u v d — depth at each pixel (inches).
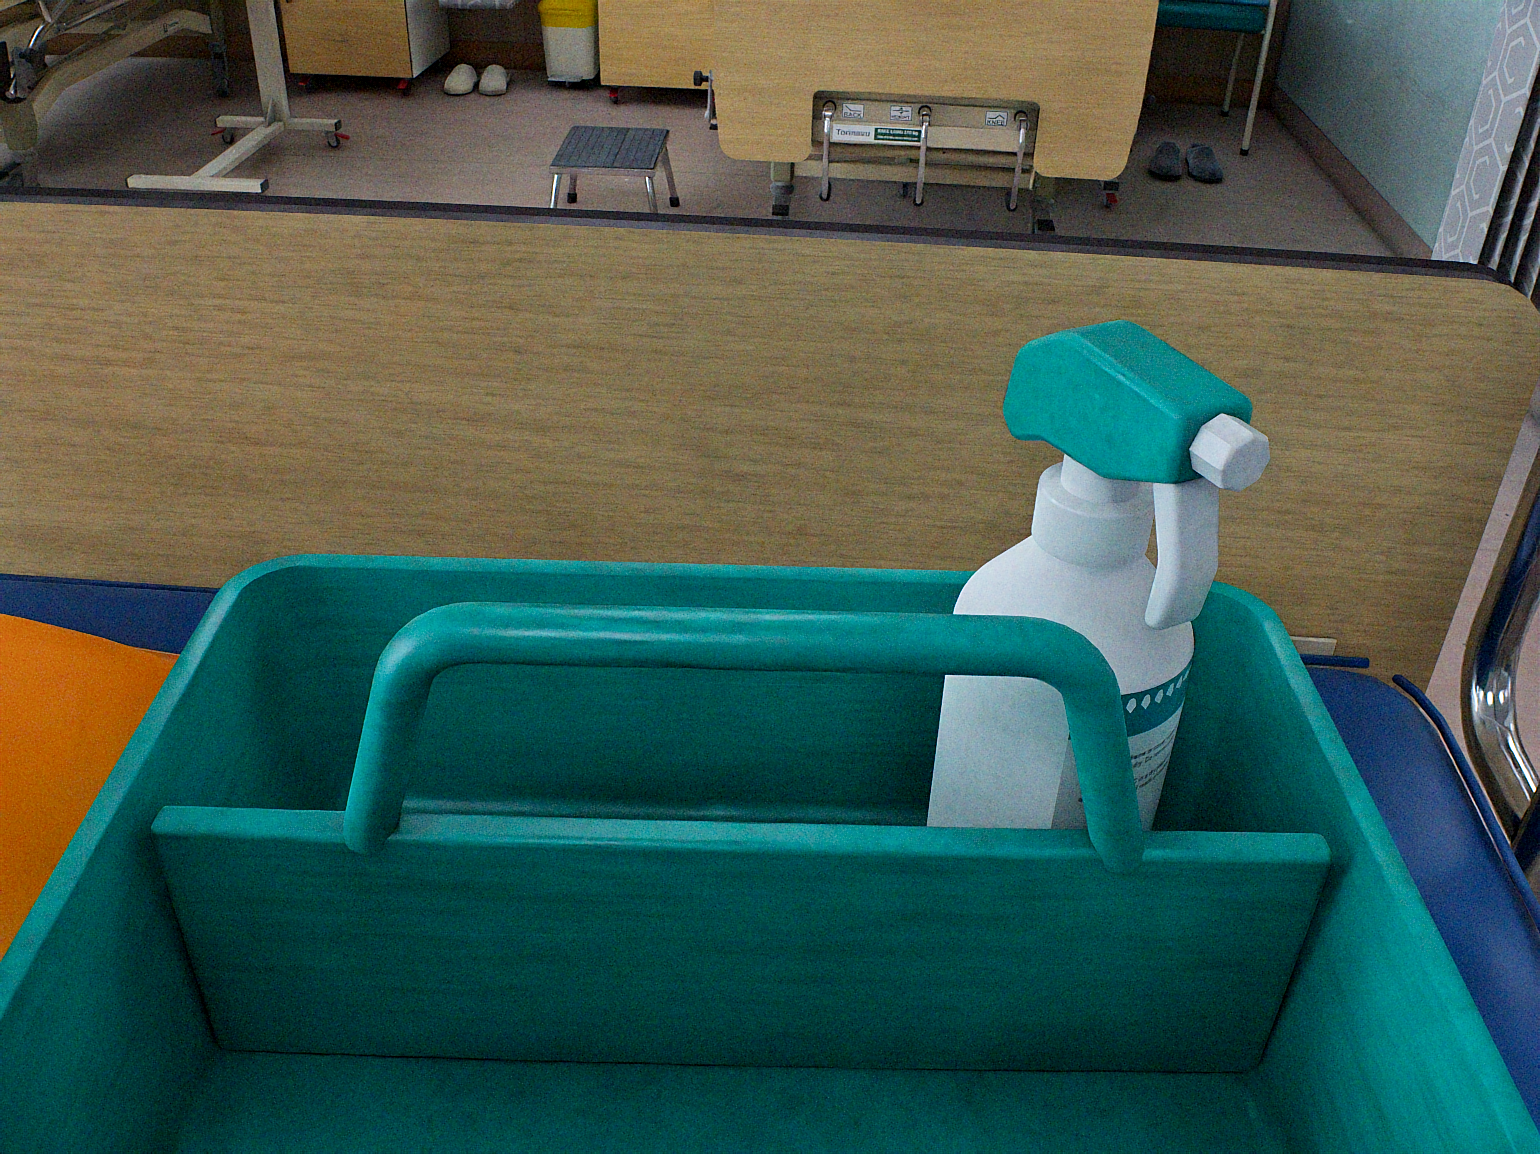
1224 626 19.50
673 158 173.80
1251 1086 17.38
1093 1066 17.44
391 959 16.33
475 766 20.97
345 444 27.86
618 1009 16.82
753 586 19.42
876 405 26.57
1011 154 130.96
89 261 26.01
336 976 16.51
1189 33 200.19
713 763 20.94
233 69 206.40
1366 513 27.11
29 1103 13.09
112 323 26.71
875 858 15.37
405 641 13.77
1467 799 22.96
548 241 25.20
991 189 167.43
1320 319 24.98
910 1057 17.33
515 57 208.71
